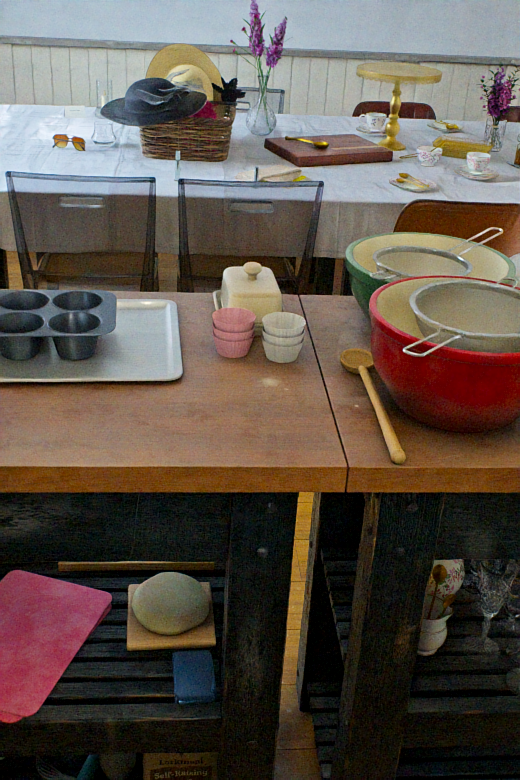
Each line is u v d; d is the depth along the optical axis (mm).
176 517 1234
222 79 3436
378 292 1278
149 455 1154
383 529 1244
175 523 1239
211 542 1258
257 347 1454
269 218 2950
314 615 1877
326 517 1761
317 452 1180
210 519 1240
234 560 1251
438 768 1776
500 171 3377
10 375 1324
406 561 1273
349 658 1437
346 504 1749
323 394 1323
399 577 1286
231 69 4653
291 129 3843
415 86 4771
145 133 3230
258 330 1483
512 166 3455
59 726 1383
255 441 1197
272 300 1479
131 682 1452
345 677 1469
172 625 1517
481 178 3214
